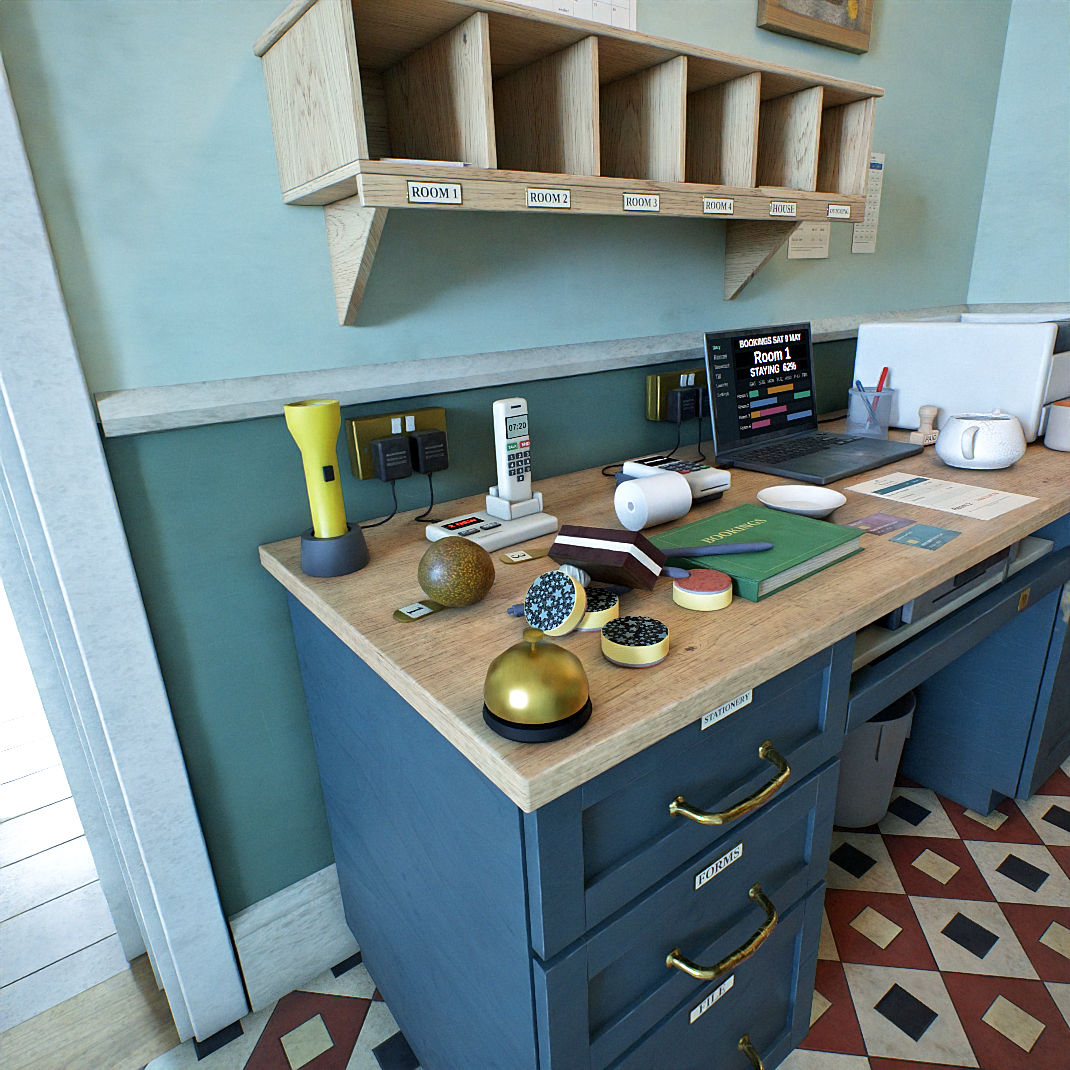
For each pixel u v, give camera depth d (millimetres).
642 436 1351
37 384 755
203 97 797
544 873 538
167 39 765
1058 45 1709
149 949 1131
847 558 812
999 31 1760
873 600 710
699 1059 795
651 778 606
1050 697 1281
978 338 1293
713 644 633
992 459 1112
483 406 1120
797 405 1386
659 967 692
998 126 1844
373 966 1080
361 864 986
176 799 957
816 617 674
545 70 872
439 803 669
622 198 883
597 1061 651
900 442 1298
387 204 709
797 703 730
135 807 926
